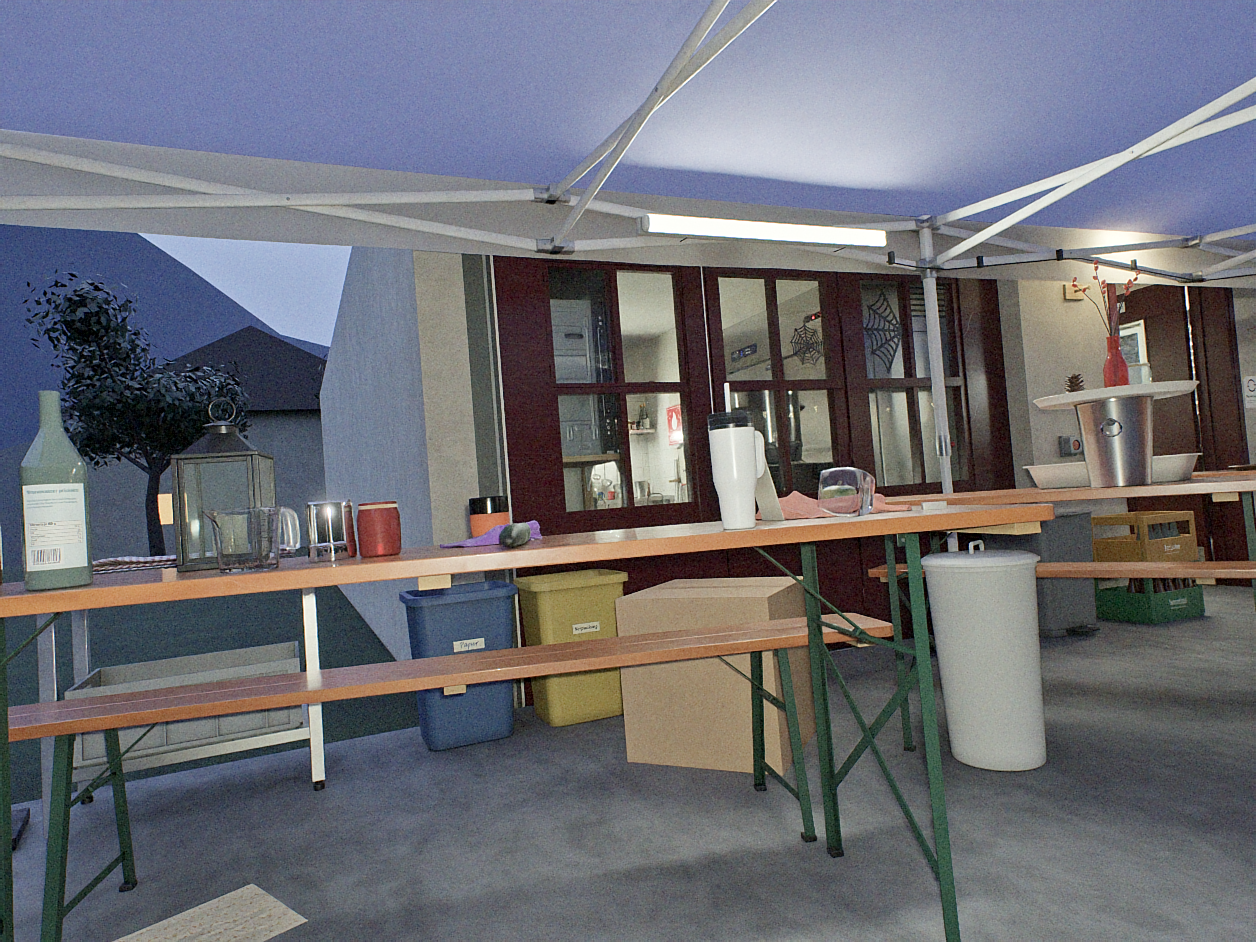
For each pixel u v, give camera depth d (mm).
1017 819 1924
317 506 1356
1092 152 3618
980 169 3575
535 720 3104
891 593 2463
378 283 4412
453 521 3260
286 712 2488
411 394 3542
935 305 3814
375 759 2776
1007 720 2221
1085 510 4018
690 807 2128
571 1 2378
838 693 3164
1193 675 3095
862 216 3754
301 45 2337
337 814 2290
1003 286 4499
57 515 1188
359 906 1741
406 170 2919
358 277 5432
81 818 2462
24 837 2352
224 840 2178
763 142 3120
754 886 1686
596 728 2929
